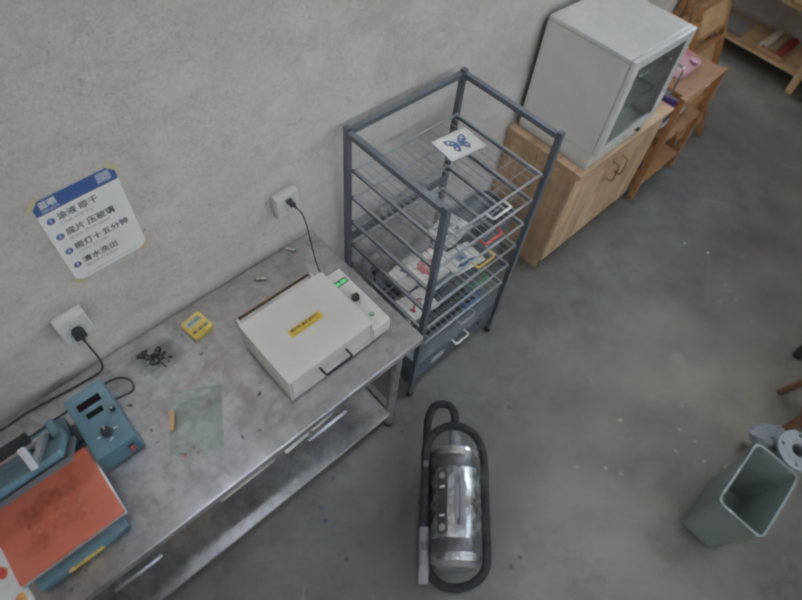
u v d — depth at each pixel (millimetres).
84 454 1442
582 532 2274
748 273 3159
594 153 2391
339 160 1910
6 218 1188
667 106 2825
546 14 2208
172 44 1205
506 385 2644
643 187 3511
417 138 2159
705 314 2966
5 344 1405
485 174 2811
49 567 1283
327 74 1602
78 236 1359
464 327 2500
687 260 3181
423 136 2179
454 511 2042
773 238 3342
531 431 2519
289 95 1554
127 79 1184
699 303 3006
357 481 2339
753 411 2645
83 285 1472
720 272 3147
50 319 1463
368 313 1786
